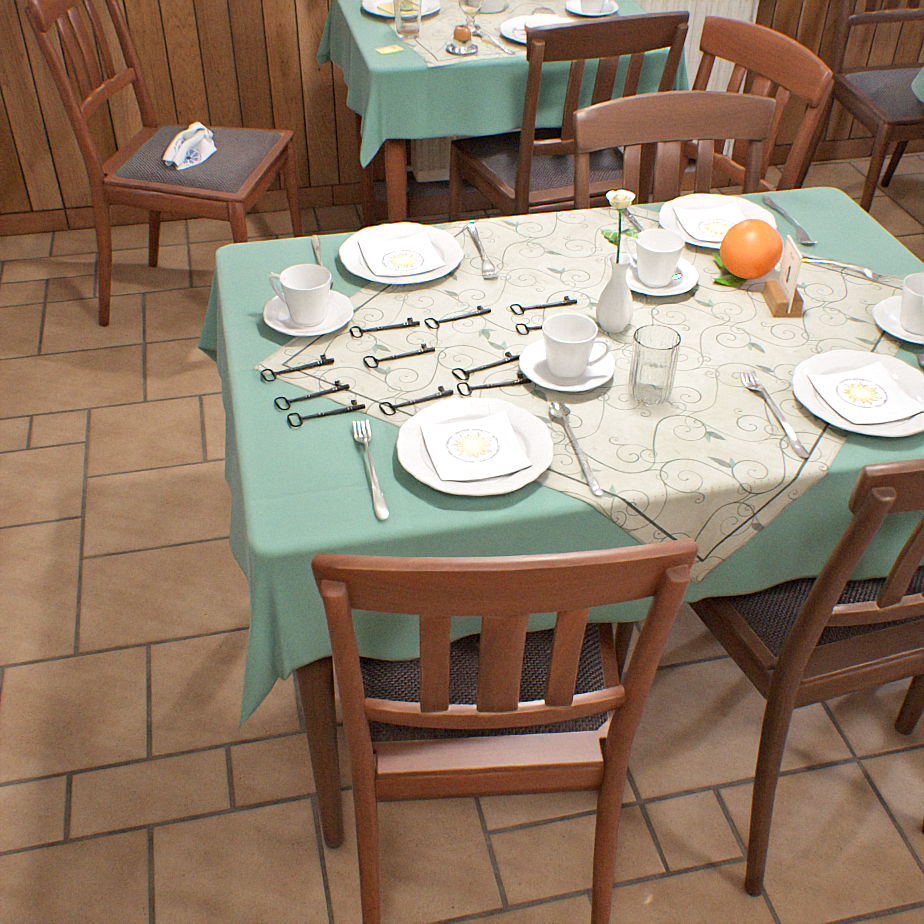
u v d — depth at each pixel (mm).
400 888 1796
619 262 1673
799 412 1562
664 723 2058
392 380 1612
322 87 3427
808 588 1676
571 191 2764
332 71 3405
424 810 1909
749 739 2032
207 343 2053
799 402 1581
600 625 1636
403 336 1703
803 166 3691
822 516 1515
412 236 1927
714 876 1819
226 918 1754
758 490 1452
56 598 2287
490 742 1472
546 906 1776
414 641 1449
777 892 1799
